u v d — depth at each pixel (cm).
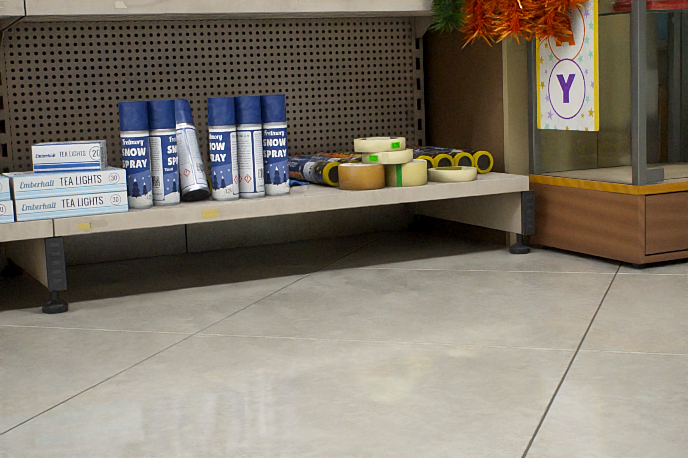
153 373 152.9
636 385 138.4
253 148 211.0
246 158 211.0
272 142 213.3
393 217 281.2
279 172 214.3
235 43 251.2
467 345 161.9
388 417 129.5
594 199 225.0
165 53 244.2
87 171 195.2
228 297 204.0
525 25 232.1
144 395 142.4
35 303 205.2
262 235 265.7
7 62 229.6
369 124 268.5
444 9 228.6
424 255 242.1
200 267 237.7
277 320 183.2
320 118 270.2
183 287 215.5
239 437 124.3
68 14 199.8
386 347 162.4
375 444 120.2
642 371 144.6
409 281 212.8
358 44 264.9
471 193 229.1
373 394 139.0
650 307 182.2
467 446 118.5
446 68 266.6
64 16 209.8
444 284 208.5
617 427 122.7
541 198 241.3
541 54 234.2
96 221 195.0
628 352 154.6
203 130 250.0
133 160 200.7
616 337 163.1
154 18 229.3
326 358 157.5
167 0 207.6
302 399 138.0
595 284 203.0
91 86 237.8
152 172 204.9
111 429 128.9
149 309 195.9
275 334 173.3
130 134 200.1
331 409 133.4
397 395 138.1
